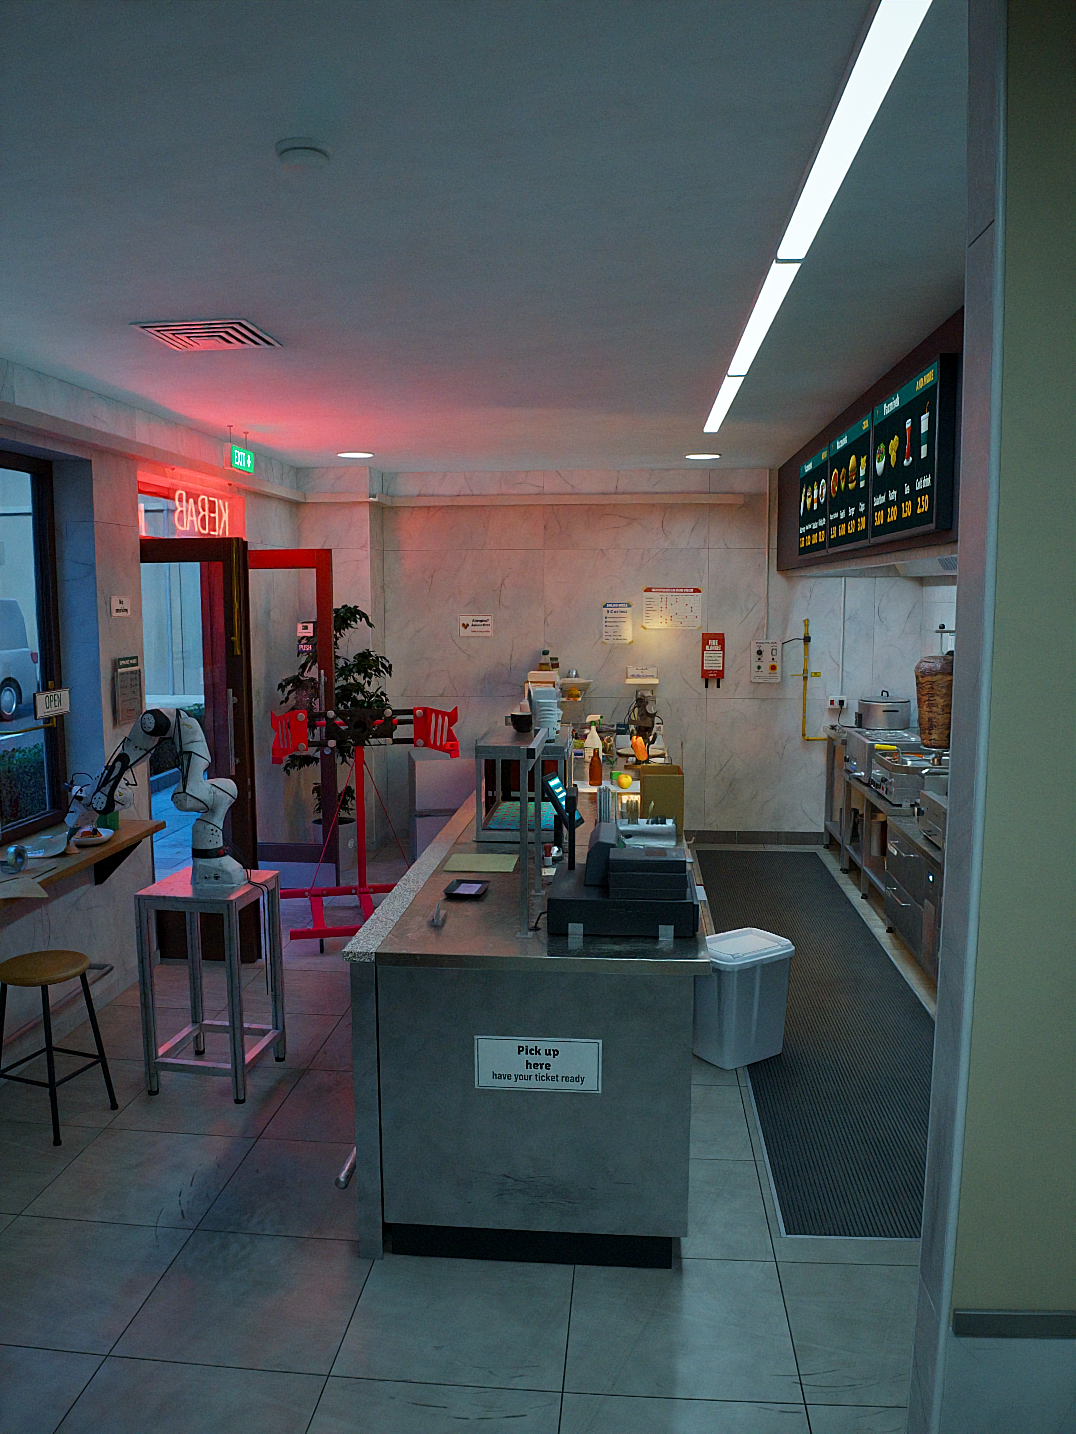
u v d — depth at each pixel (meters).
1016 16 0.932
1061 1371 1.083
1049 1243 1.067
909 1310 2.744
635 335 3.787
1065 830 1.016
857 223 2.608
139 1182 3.380
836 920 6.182
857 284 3.133
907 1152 3.560
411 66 1.820
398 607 8.136
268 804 6.782
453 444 6.533
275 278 3.072
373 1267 2.954
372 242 2.765
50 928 4.423
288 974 5.312
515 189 2.403
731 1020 4.182
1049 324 0.962
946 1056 1.103
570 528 7.947
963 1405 1.097
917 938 5.174
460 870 3.733
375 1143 2.948
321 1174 3.446
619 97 1.943
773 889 6.851
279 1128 3.750
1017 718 1.008
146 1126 3.750
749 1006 4.217
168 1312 2.744
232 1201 3.280
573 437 6.257
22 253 2.785
